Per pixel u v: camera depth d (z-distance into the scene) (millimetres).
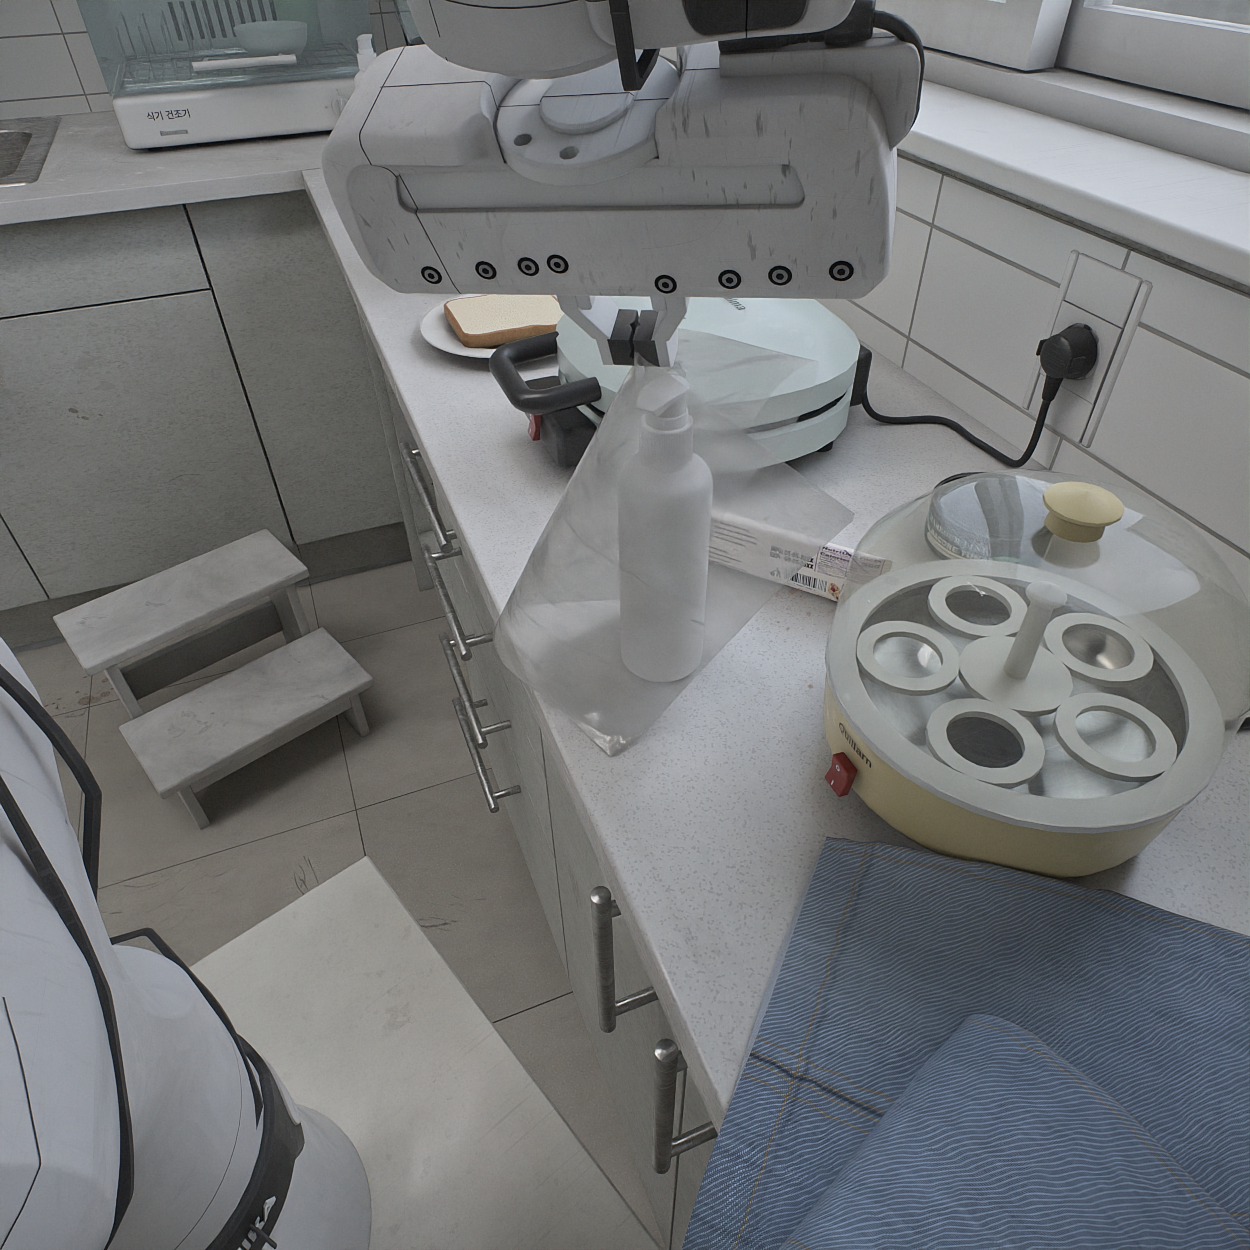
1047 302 657
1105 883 419
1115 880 420
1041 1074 325
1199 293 546
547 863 1019
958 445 726
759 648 545
